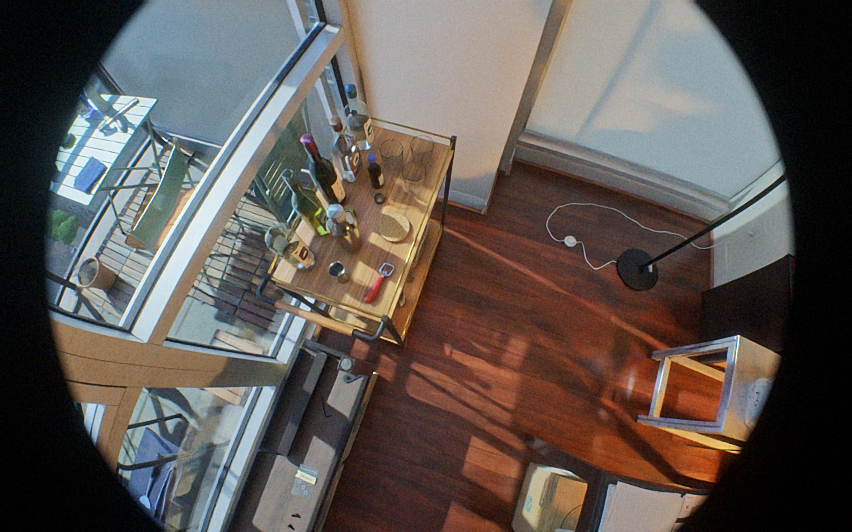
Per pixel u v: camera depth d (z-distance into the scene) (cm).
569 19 128.9
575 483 111.3
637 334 170.3
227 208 83.9
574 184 204.1
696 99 136.2
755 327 129.4
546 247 188.9
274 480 118.1
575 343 169.4
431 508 142.9
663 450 148.6
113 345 59.5
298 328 156.4
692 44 114.8
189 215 79.8
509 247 189.1
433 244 174.6
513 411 158.1
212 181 83.3
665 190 188.1
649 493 77.5
